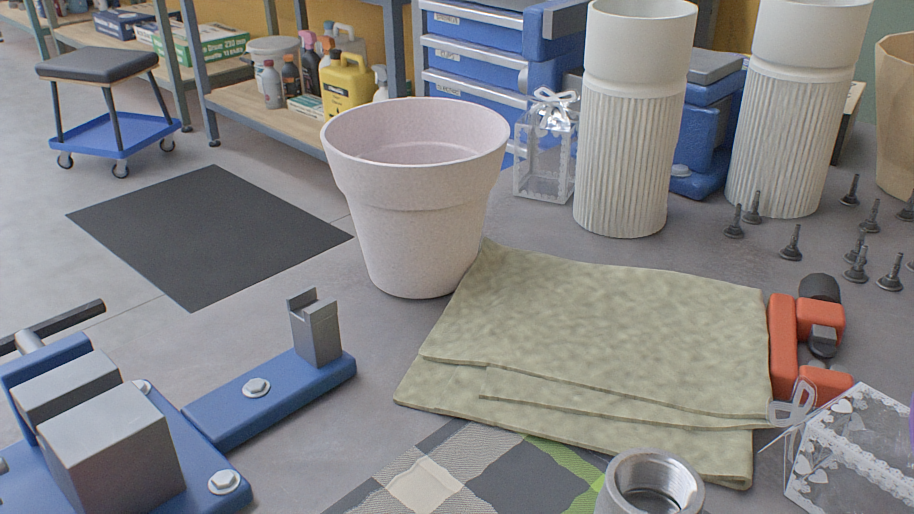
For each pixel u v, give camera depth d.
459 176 0.461
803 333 0.476
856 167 0.717
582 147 0.591
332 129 0.517
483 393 0.427
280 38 3.037
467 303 0.512
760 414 0.395
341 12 3.115
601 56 0.539
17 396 0.352
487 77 1.827
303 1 3.189
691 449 0.392
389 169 0.449
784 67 0.570
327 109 2.608
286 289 0.544
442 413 0.426
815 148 0.596
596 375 0.436
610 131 0.560
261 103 2.912
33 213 2.620
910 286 0.536
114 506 0.336
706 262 0.568
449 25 1.852
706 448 0.392
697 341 0.463
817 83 0.566
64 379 0.362
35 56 4.406
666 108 0.549
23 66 4.226
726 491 0.376
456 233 0.498
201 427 0.402
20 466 0.379
